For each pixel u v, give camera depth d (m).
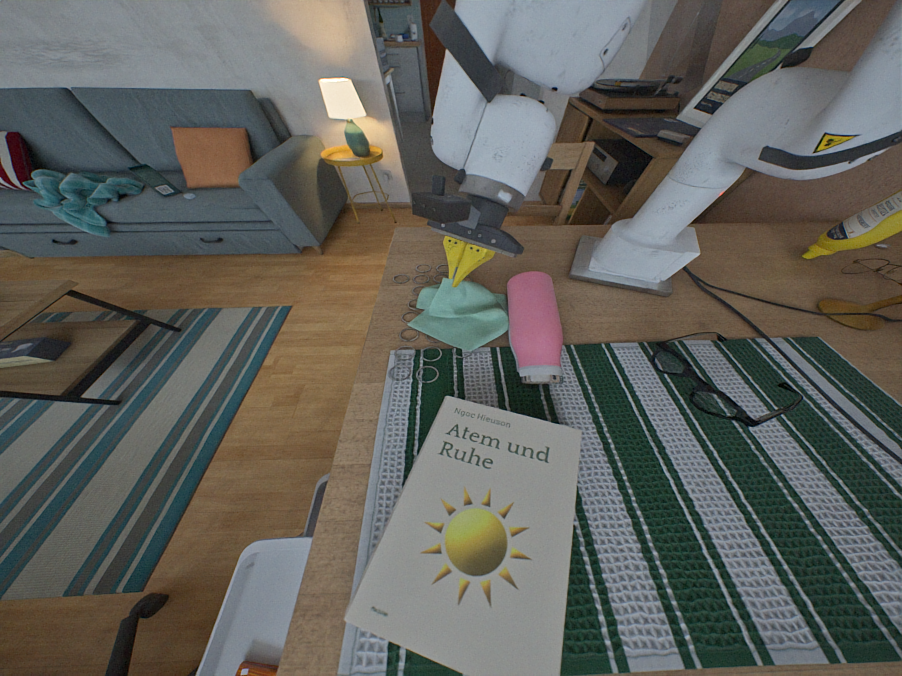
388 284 0.444
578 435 0.253
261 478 0.843
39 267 1.565
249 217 1.313
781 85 0.217
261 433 0.935
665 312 0.402
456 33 0.161
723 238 0.540
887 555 0.217
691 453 0.268
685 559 0.215
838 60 0.648
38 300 0.793
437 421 0.261
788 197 0.754
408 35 3.232
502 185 0.238
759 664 0.180
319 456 0.886
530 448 0.245
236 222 1.359
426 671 0.178
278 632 0.464
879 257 0.497
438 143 0.226
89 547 0.726
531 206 0.789
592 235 0.547
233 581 0.479
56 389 0.876
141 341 1.194
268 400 1.016
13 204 1.252
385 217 1.973
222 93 1.200
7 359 0.885
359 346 1.187
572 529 0.206
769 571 0.210
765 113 0.223
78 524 0.759
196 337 1.210
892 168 0.573
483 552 0.197
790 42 0.707
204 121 1.271
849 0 0.610
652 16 1.139
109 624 0.638
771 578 0.208
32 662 0.600
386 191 1.932
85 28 1.131
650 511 0.236
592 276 0.438
